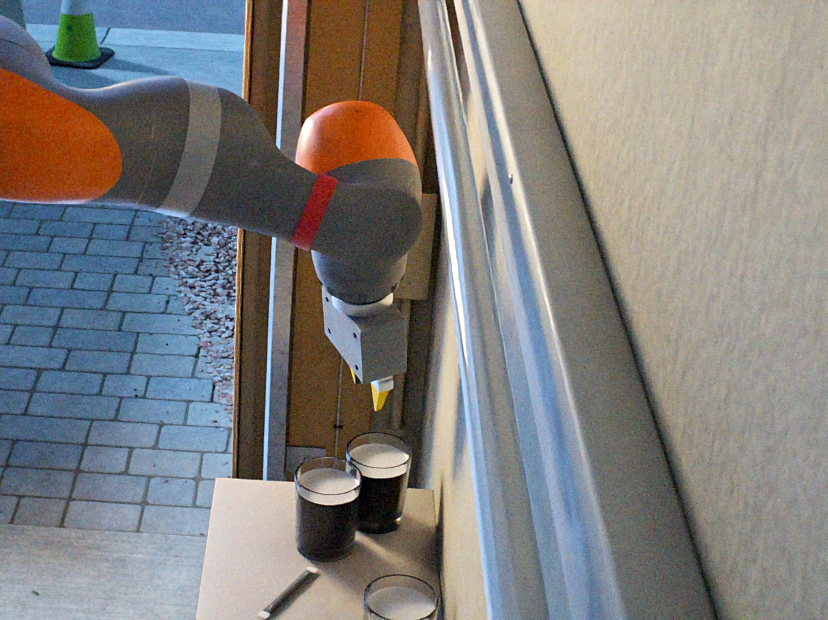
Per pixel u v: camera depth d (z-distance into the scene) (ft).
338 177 4.913
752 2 1.864
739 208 1.883
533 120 3.397
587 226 2.893
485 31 3.987
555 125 3.381
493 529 2.120
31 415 12.167
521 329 2.897
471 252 2.909
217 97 4.755
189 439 12.062
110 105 4.492
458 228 3.018
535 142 3.273
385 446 6.000
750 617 1.722
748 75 1.869
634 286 2.496
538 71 3.718
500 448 2.293
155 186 4.656
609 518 2.026
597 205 2.878
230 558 5.700
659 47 2.397
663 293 2.281
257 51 6.360
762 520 1.705
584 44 3.124
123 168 4.538
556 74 3.495
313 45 6.292
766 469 1.703
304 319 6.893
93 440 11.913
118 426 12.133
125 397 12.557
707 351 2.001
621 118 2.685
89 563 10.501
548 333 2.556
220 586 5.542
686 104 2.195
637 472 2.134
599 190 2.866
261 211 4.787
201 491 11.433
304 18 5.937
